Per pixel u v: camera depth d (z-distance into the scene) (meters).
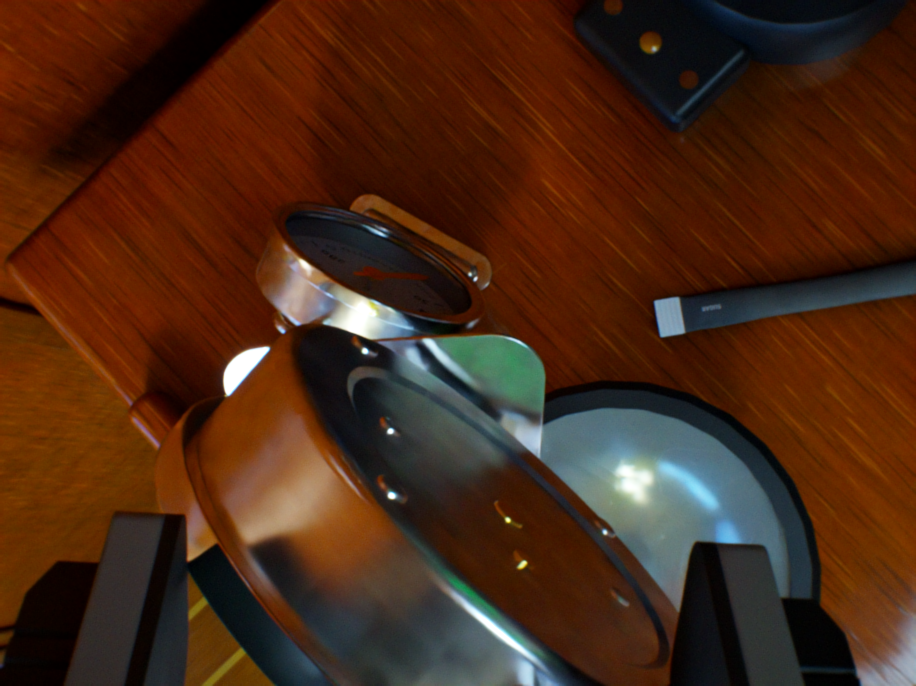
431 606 0.160
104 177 0.565
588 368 0.539
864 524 0.524
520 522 0.192
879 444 0.525
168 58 0.610
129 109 0.620
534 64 0.548
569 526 0.208
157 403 0.537
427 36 0.554
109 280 0.562
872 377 0.527
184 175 0.561
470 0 0.553
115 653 0.144
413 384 0.208
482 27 0.552
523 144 0.547
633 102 0.543
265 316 0.554
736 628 0.153
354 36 0.557
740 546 0.164
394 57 0.555
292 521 0.166
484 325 0.544
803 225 0.533
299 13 0.560
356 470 0.164
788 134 0.536
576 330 0.540
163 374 0.557
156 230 0.561
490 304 0.544
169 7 0.578
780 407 0.530
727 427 0.342
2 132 0.558
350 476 0.164
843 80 0.535
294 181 0.556
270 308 0.554
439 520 0.172
